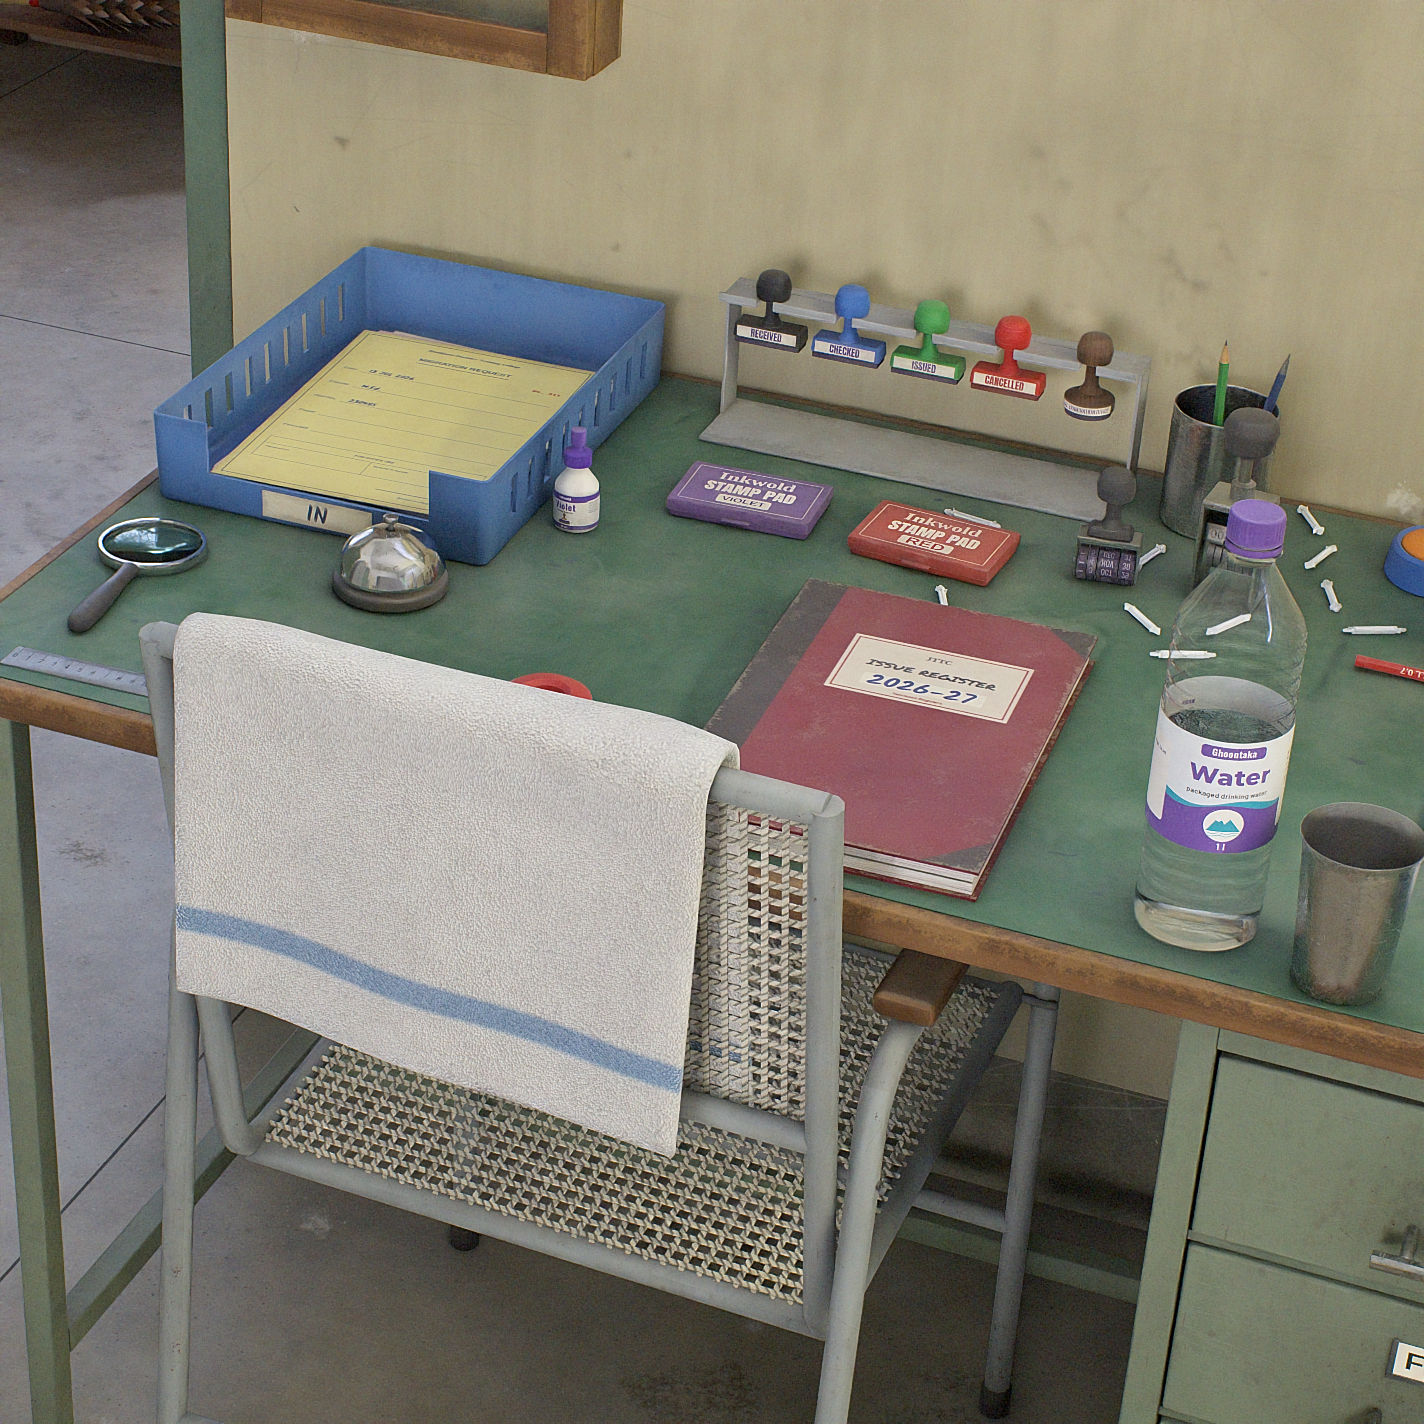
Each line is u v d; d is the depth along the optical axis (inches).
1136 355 96.83
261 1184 114.12
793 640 87.38
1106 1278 104.57
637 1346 107.71
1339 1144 77.88
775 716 83.71
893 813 79.81
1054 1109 113.48
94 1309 100.79
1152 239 97.05
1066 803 82.33
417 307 105.65
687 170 101.65
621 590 91.23
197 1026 86.66
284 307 109.60
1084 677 88.04
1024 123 96.82
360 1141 116.57
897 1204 88.65
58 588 89.54
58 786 136.68
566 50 97.96
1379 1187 78.03
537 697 74.44
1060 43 95.25
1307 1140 78.16
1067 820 81.61
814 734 83.00
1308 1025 74.74
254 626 76.52
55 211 193.80
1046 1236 113.93
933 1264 112.25
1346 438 97.75
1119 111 95.56
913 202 99.33
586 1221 87.63
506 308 104.52
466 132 103.90
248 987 81.45
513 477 95.93
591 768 73.21
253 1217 112.51
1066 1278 105.17
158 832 133.94
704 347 104.38
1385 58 91.94
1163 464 100.37
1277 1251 80.03
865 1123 79.22
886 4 96.66
